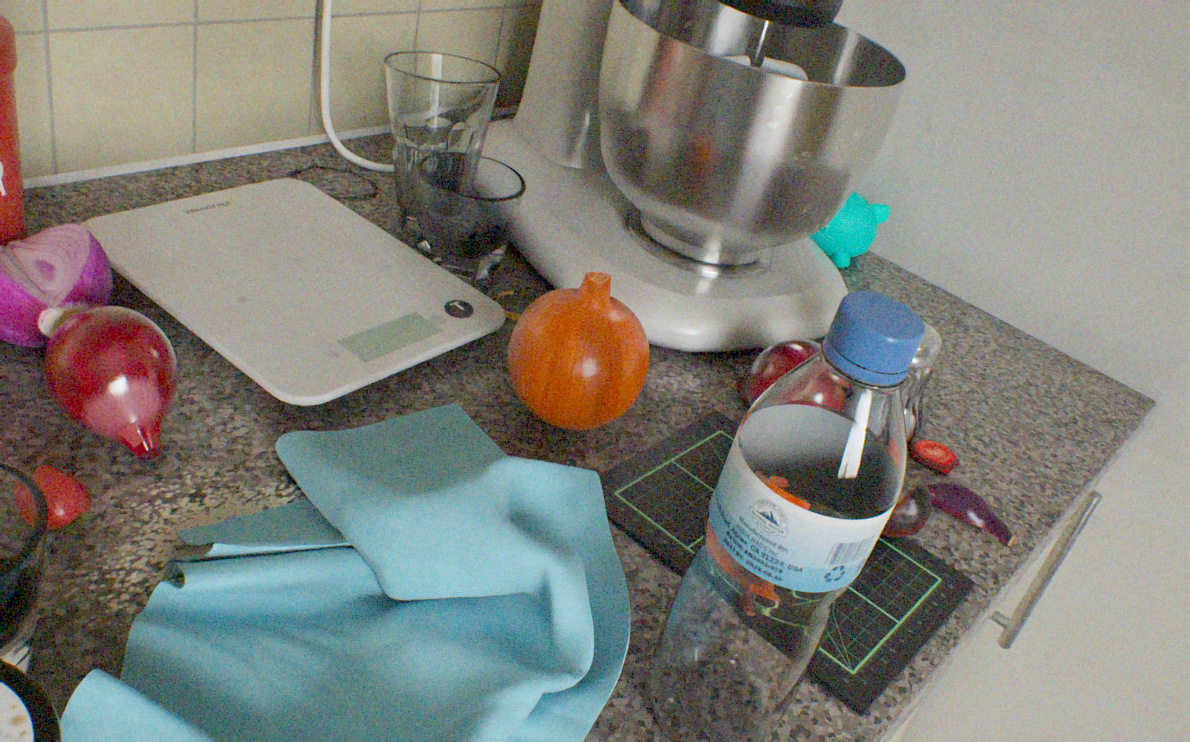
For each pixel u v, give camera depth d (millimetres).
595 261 699
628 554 517
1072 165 791
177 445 508
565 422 563
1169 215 758
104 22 666
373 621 424
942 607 532
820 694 468
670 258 717
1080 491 662
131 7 675
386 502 440
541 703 411
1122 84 754
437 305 638
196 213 665
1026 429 713
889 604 525
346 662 415
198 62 730
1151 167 756
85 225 623
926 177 869
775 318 699
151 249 617
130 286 612
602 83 677
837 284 762
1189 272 759
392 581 431
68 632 406
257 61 765
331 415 555
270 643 408
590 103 803
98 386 470
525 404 571
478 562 423
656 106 631
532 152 831
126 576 435
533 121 845
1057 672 917
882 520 354
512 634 443
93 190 696
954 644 516
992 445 685
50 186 687
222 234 650
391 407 572
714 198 647
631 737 425
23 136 663
